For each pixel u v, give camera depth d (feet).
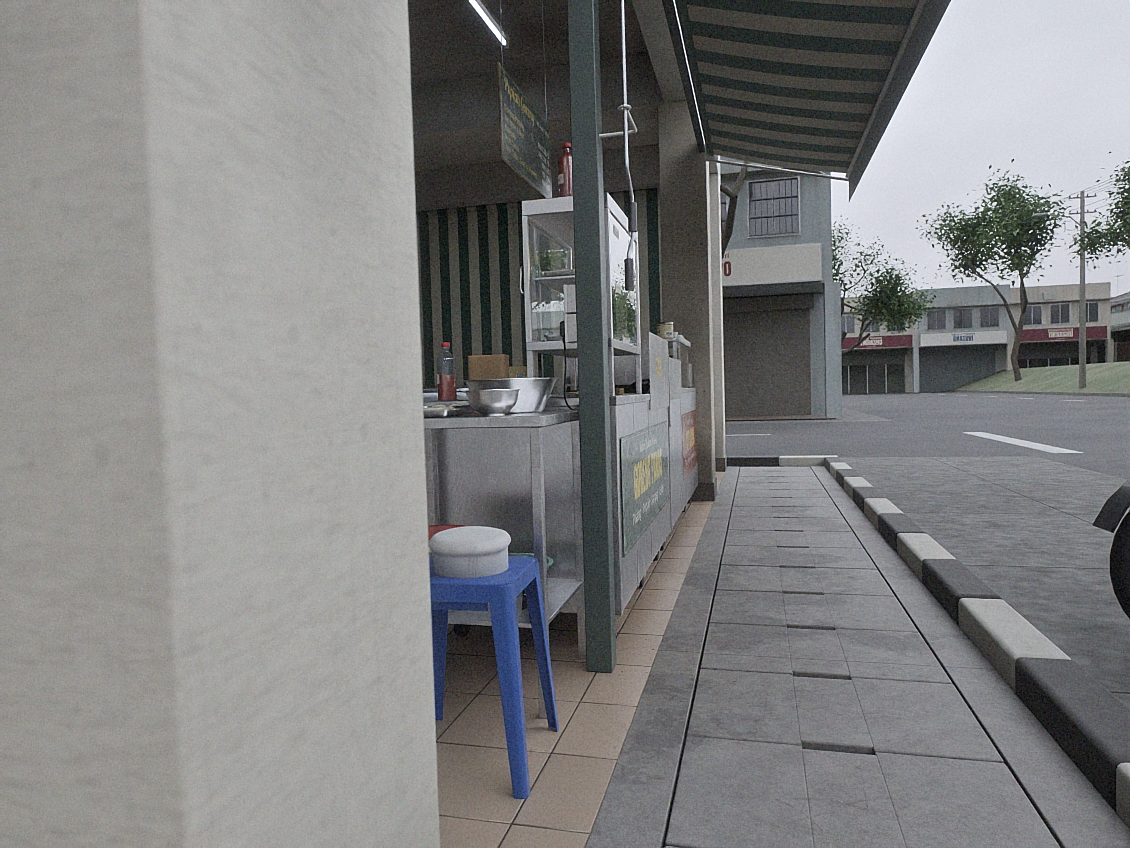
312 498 1.889
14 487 1.539
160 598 1.461
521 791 5.232
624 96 6.644
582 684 7.244
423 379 28.817
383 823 2.211
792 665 7.577
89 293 1.467
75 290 1.476
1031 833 4.665
